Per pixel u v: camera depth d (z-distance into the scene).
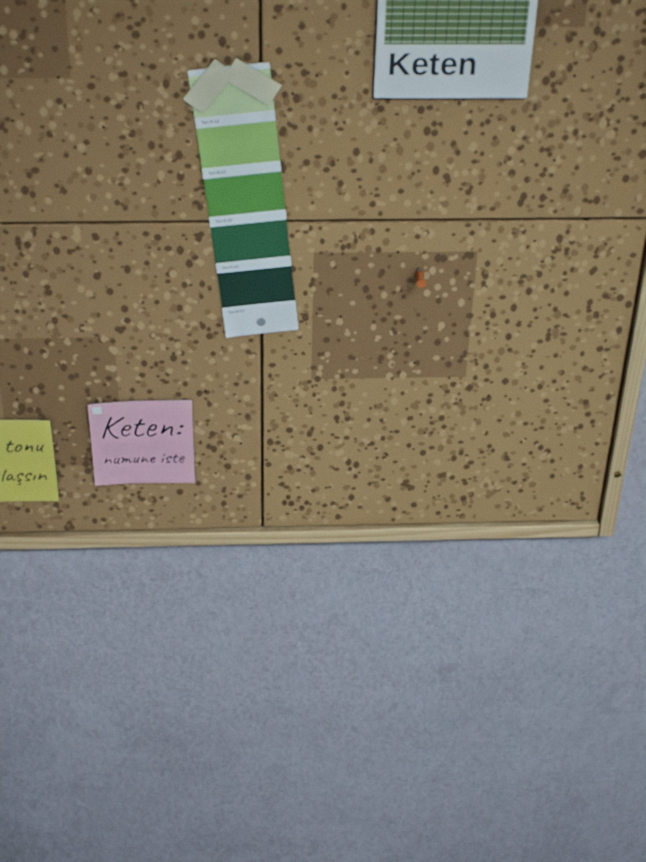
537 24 0.901
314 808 1.345
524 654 1.243
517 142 0.948
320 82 0.915
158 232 0.970
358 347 1.034
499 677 1.258
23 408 1.047
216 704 1.256
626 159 0.960
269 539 1.129
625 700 1.285
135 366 1.032
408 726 1.288
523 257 0.999
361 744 1.298
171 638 1.207
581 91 0.929
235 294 1.001
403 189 0.963
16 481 1.084
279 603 1.191
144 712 1.256
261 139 0.934
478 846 1.393
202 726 1.271
